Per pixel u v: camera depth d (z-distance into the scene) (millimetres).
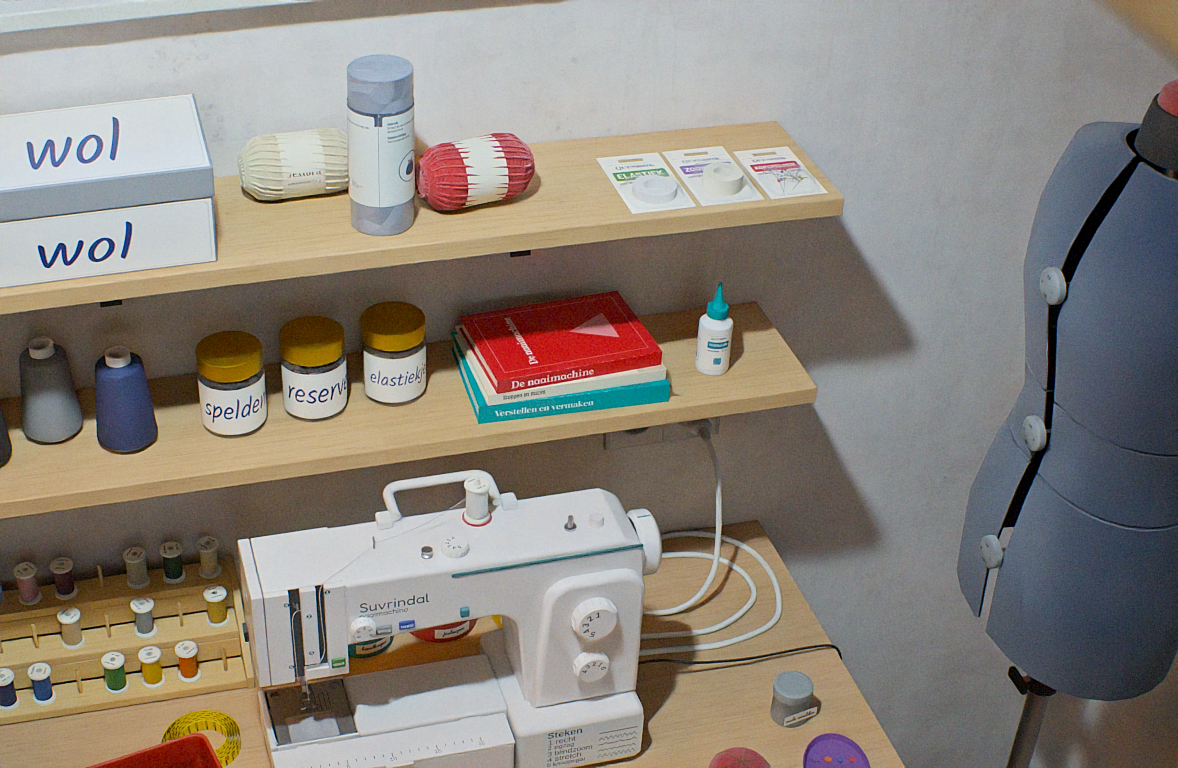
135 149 1655
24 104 1727
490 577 1806
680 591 2220
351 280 1959
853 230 2121
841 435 2307
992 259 2211
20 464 1812
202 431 1874
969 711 2727
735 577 2247
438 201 1761
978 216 2165
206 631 2045
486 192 1769
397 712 1908
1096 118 2131
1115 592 1921
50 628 2023
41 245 1625
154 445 1850
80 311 1880
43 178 1603
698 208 1815
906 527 2443
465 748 1869
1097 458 1879
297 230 1747
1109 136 1827
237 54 1766
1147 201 1740
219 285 1692
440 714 1909
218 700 2027
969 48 2018
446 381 1969
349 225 1758
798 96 1990
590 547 1824
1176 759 2382
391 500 1849
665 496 2278
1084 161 1835
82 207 1614
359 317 1989
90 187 1605
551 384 1905
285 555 1789
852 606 2503
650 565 1878
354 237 1739
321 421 1897
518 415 1911
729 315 2106
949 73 2030
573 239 1781
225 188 1814
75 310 1877
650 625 2166
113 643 2019
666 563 2264
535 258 2013
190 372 1965
